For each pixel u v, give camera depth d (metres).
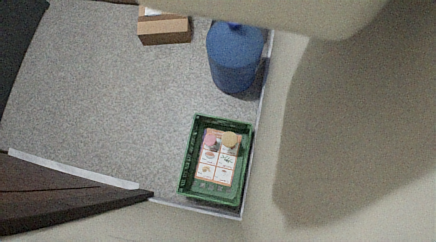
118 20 1.416
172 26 1.267
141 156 1.235
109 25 1.409
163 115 1.283
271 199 0.469
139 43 1.378
